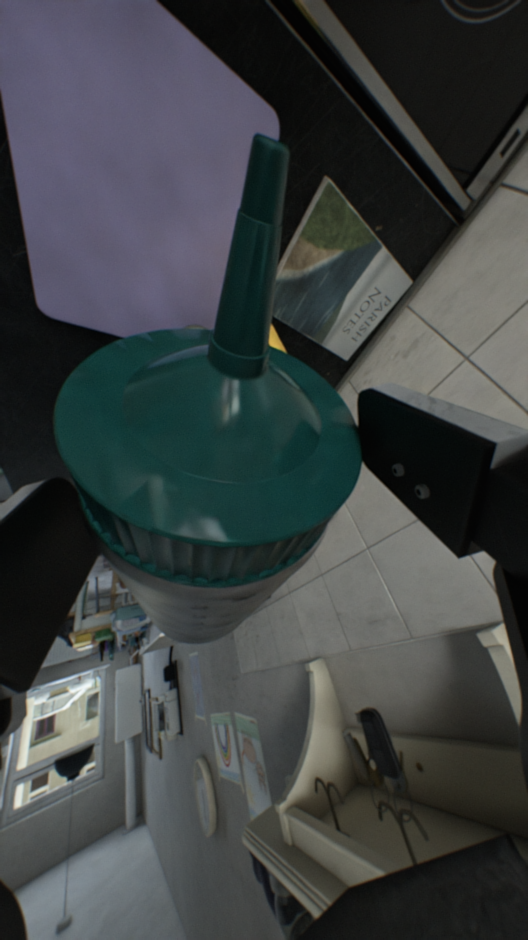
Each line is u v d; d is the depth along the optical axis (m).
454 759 0.365
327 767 0.492
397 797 0.431
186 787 1.557
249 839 0.471
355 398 0.537
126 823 2.871
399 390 0.056
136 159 0.245
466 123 0.284
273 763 0.776
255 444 0.050
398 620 0.448
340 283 0.386
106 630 2.594
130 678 3.426
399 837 0.360
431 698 0.407
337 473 0.058
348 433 0.067
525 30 0.245
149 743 2.756
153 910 1.747
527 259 0.318
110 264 0.299
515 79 0.268
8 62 0.192
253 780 0.874
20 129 0.215
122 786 3.175
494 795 0.327
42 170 0.234
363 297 0.414
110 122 0.225
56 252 0.278
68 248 0.279
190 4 0.197
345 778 0.494
